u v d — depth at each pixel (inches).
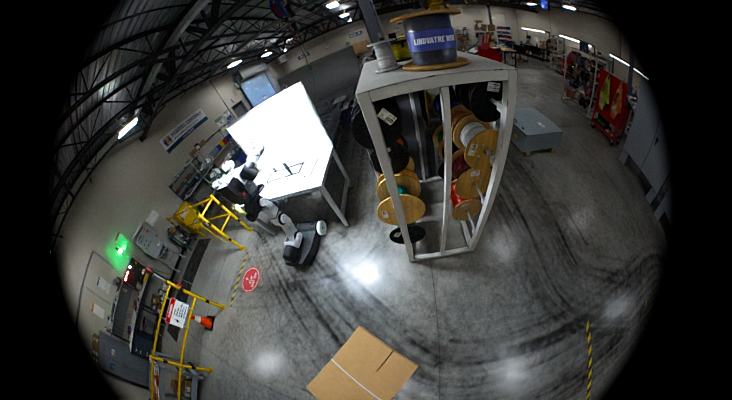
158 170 124.30
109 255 50.68
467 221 72.35
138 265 78.50
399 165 48.55
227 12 46.65
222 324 73.75
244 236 120.13
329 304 69.08
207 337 68.62
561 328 26.99
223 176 58.81
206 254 124.78
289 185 79.73
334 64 181.65
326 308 68.19
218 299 87.35
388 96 24.24
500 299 47.01
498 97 27.04
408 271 68.22
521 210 63.80
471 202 59.84
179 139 152.63
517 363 29.02
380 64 30.30
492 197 39.14
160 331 76.49
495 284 51.27
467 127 40.76
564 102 96.39
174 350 61.70
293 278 83.24
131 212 86.65
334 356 50.22
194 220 156.43
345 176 106.08
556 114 90.91
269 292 81.47
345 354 49.93
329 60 177.61
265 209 70.75
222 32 101.73
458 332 46.23
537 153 77.87
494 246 60.38
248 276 93.02
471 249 61.76
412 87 22.80
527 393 18.65
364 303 65.21
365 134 33.87
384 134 33.96
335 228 96.08
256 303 78.80
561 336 25.07
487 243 62.48
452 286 57.87
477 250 62.57
